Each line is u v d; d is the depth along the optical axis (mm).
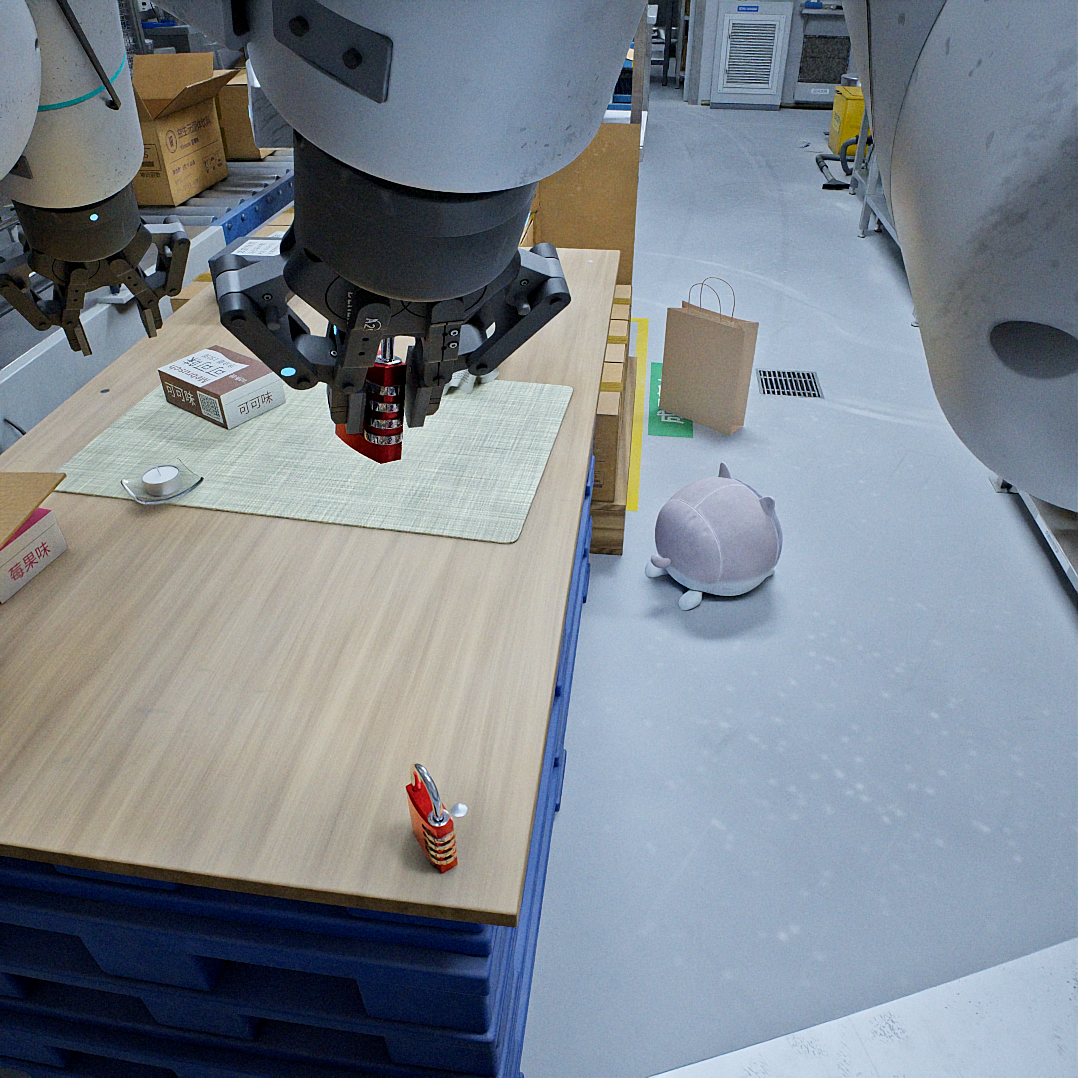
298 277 279
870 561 1953
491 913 512
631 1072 1082
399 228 234
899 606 1824
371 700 650
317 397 1054
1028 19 66
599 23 178
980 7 72
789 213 4276
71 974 746
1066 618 1787
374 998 691
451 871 532
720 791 1442
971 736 1531
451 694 654
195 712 640
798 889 1292
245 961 671
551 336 1207
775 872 1316
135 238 579
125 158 491
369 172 203
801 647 1725
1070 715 1566
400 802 574
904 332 3035
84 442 975
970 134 73
